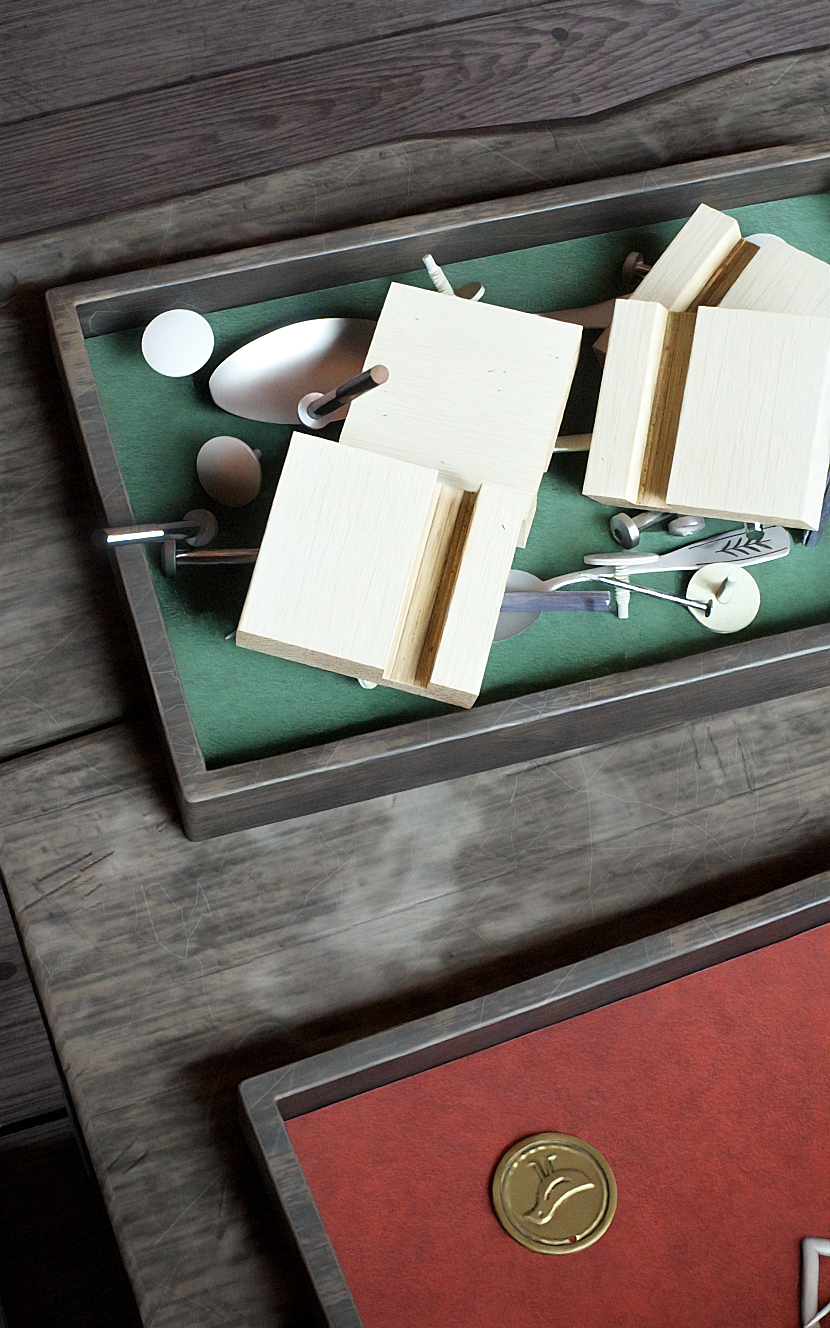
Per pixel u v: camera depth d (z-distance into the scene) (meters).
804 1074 0.703
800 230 0.861
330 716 0.753
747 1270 0.673
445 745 0.732
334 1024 0.714
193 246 0.855
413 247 0.831
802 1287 0.670
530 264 0.846
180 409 0.807
